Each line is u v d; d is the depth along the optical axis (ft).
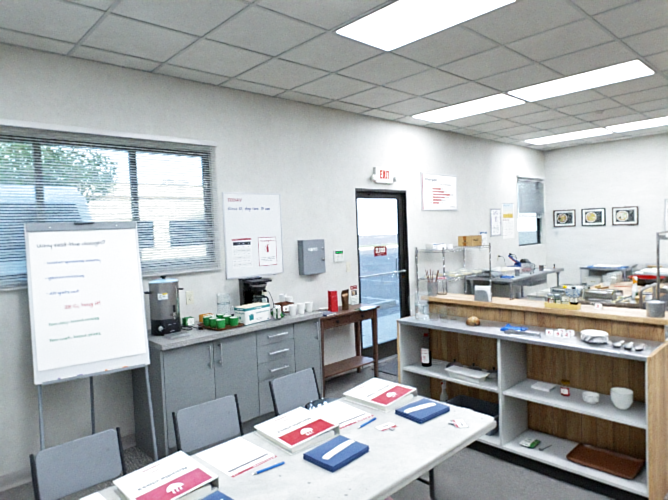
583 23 10.523
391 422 7.300
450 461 10.827
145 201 12.361
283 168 15.592
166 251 12.791
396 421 7.330
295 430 6.843
